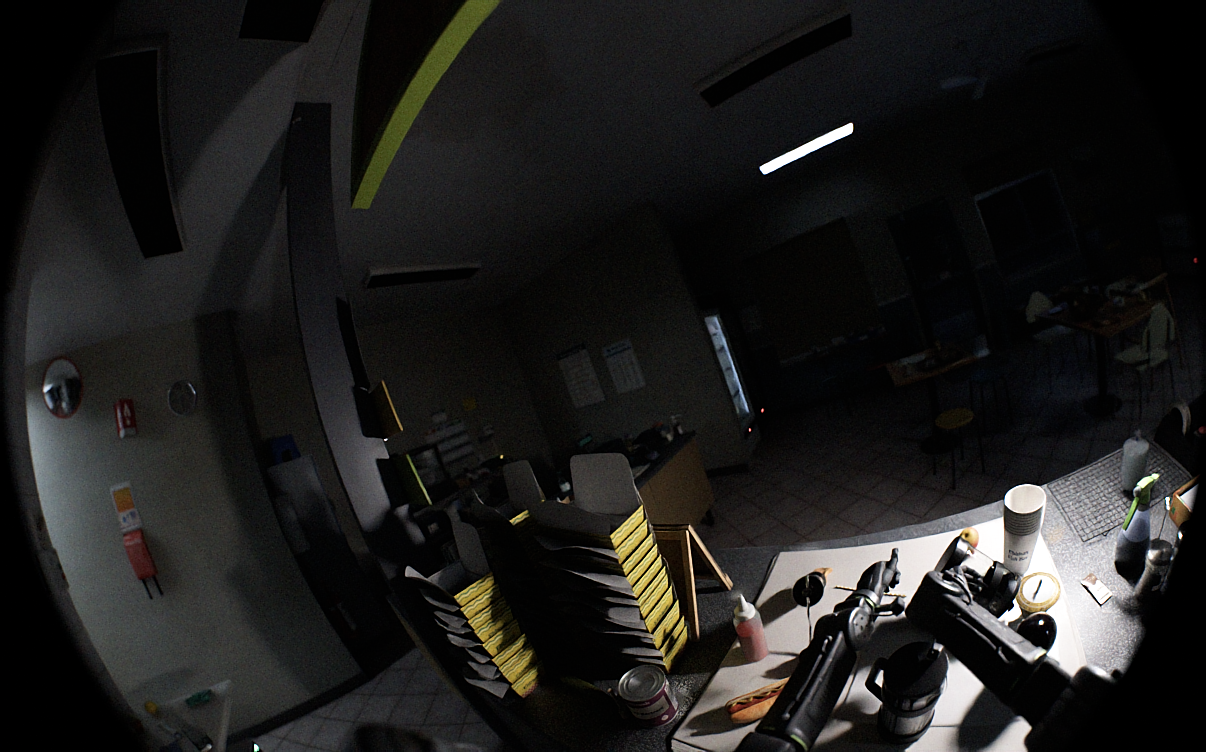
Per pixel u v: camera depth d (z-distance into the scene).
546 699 0.632
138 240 0.602
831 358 4.321
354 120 0.446
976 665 0.135
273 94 0.702
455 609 0.625
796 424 4.271
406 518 0.947
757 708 0.409
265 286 1.761
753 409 4.334
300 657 1.309
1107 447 0.586
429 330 4.480
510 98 1.553
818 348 4.302
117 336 0.851
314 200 0.937
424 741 0.118
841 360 4.237
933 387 2.047
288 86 0.719
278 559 1.525
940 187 2.879
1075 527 0.240
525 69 1.382
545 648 0.852
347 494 0.833
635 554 0.665
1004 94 1.759
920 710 0.193
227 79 0.497
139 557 0.644
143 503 0.825
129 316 0.869
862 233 3.720
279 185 1.129
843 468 2.653
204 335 1.486
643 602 0.639
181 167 0.612
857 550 0.741
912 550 0.609
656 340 3.975
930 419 2.488
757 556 0.966
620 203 3.480
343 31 0.717
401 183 1.835
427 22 0.280
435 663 1.162
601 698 0.587
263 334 2.310
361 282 2.763
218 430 1.460
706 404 3.758
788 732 0.211
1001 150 2.114
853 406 3.858
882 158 3.274
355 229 2.015
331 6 0.587
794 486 2.811
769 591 0.776
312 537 2.050
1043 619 0.145
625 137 2.314
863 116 2.617
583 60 1.442
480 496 4.130
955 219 2.856
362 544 3.004
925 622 0.242
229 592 1.135
